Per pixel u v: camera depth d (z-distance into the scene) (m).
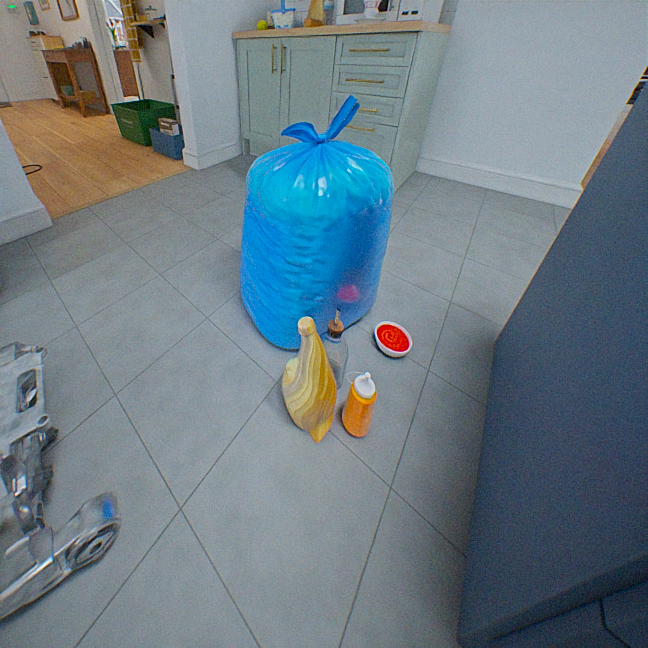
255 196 0.736
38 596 0.419
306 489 0.558
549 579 0.283
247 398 0.703
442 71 1.676
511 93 1.507
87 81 4.001
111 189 1.762
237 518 0.524
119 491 0.558
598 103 1.318
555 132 1.447
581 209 0.563
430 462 0.592
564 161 1.462
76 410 0.684
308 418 0.605
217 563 0.479
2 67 4.579
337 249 0.683
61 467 0.591
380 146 1.511
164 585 0.460
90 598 0.450
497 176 1.661
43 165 2.142
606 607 0.230
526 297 0.694
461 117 1.692
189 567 0.475
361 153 0.749
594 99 1.322
